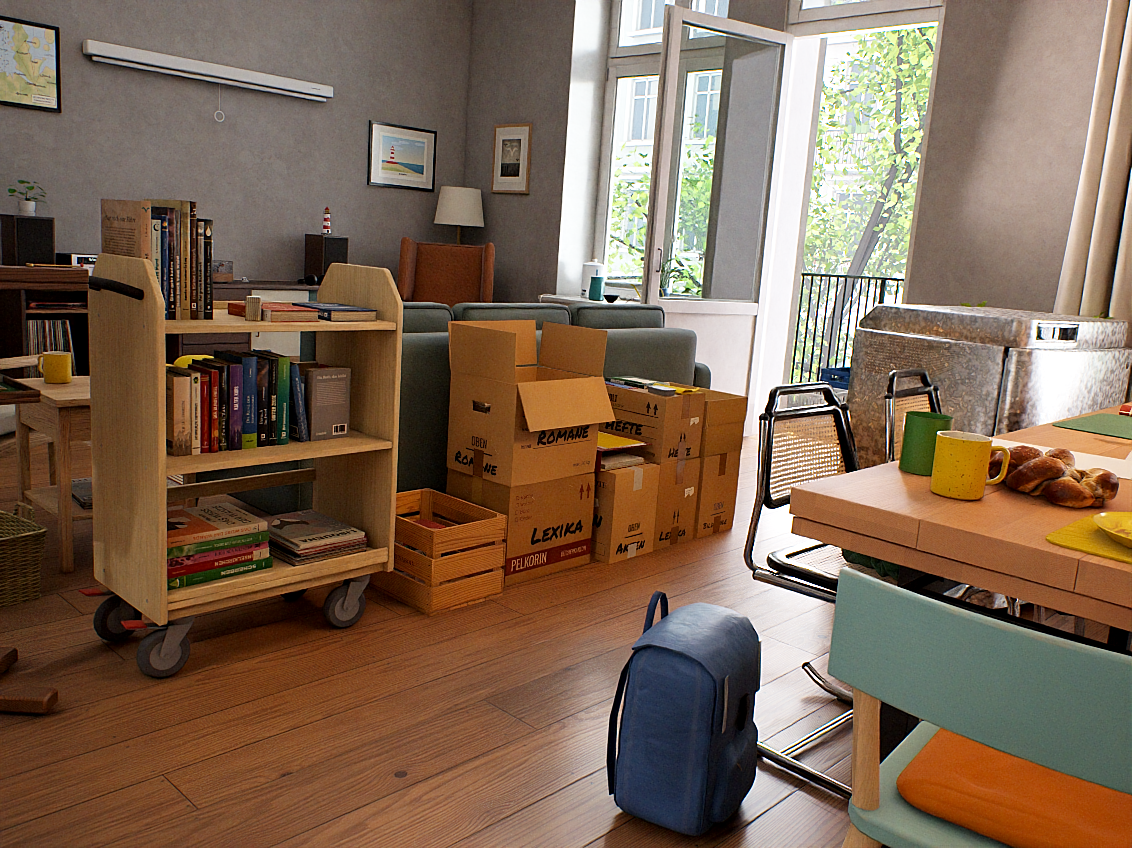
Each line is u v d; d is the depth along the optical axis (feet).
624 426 11.944
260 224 21.093
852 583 2.991
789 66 18.016
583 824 6.096
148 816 5.865
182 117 19.477
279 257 21.558
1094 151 14.114
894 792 3.290
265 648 8.299
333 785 6.330
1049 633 4.230
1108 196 13.992
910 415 5.431
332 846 5.704
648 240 17.267
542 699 7.728
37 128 17.633
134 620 7.484
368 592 9.753
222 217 20.447
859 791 3.169
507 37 23.352
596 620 9.443
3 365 10.569
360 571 8.717
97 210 18.626
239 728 6.959
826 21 17.681
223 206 20.420
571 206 22.786
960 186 16.190
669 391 11.545
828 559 7.379
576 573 10.757
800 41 18.687
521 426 9.960
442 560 9.242
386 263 23.643
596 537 11.257
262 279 21.356
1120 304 14.005
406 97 23.215
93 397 7.879
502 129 23.676
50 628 8.394
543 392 10.030
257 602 9.294
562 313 12.995
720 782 5.940
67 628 8.418
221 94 19.967
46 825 5.711
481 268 23.270
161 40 18.923
